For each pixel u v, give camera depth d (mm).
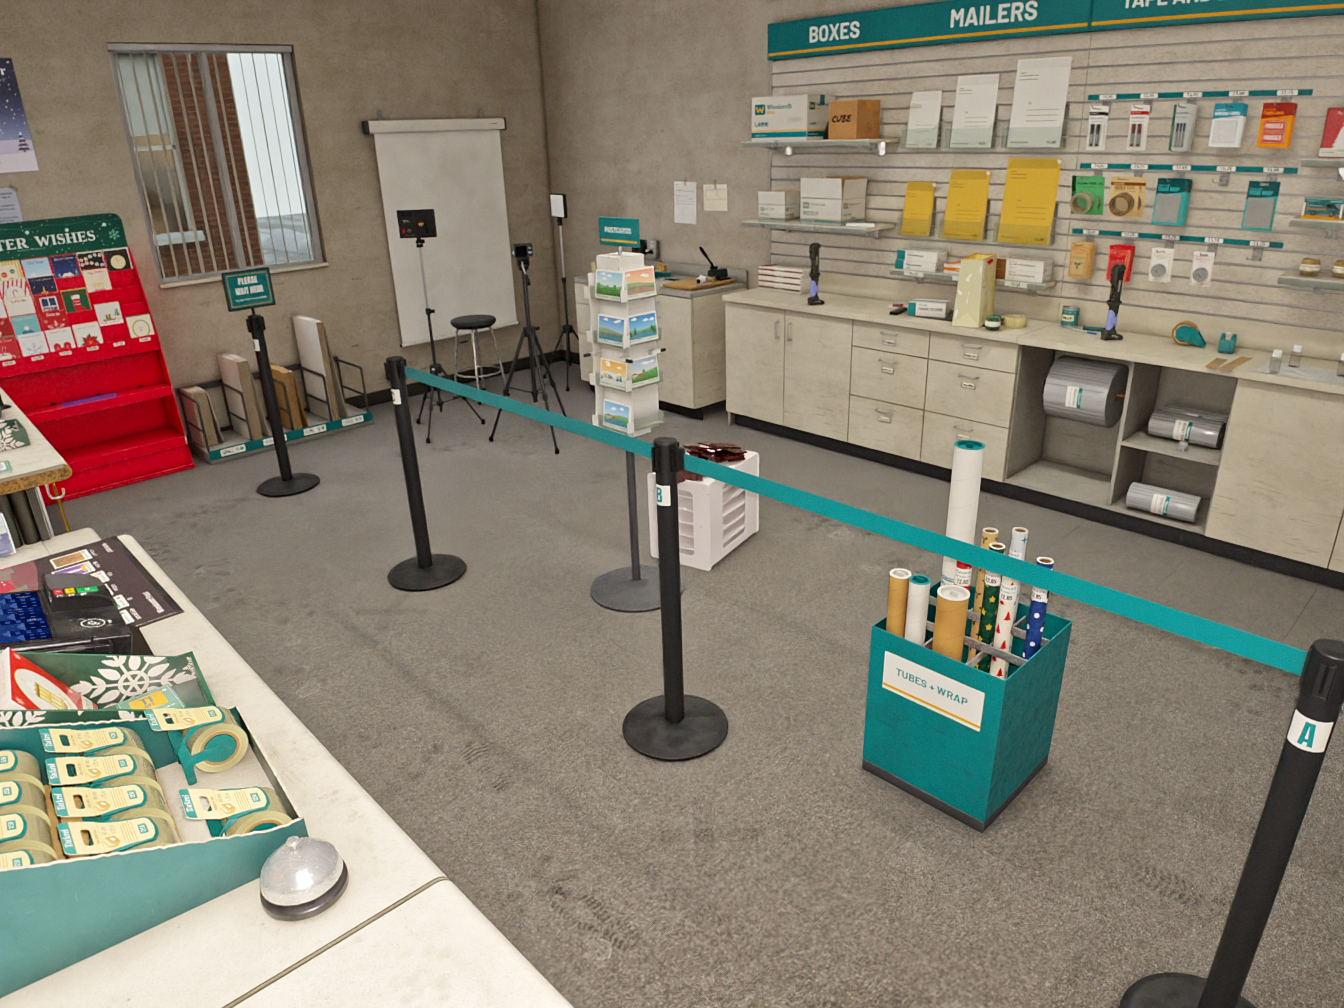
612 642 3333
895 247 4959
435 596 3713
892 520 1966
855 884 2213
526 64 6639
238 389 5468
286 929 824
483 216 6645
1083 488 4293
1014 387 4253
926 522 4261
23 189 4680
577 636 3381
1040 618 2284
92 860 770
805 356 5122
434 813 2498
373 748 2778
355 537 4300
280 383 5596
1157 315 4055
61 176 4789
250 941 811
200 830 943
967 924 2082
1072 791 2493
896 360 4682
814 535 4164
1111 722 2778
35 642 1116
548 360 7518
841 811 2459
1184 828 2336
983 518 4284
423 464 5258
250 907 849
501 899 2202
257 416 5529
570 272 7199
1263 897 1554
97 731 968
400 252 6257
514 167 6806
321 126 5716
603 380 3339
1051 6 3957
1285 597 3467
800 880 2232
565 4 6333
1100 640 3229
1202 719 2770
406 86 6041
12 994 754
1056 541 4019
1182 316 3977
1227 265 3781
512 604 3630
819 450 5273
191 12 5015
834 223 4898
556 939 2084
